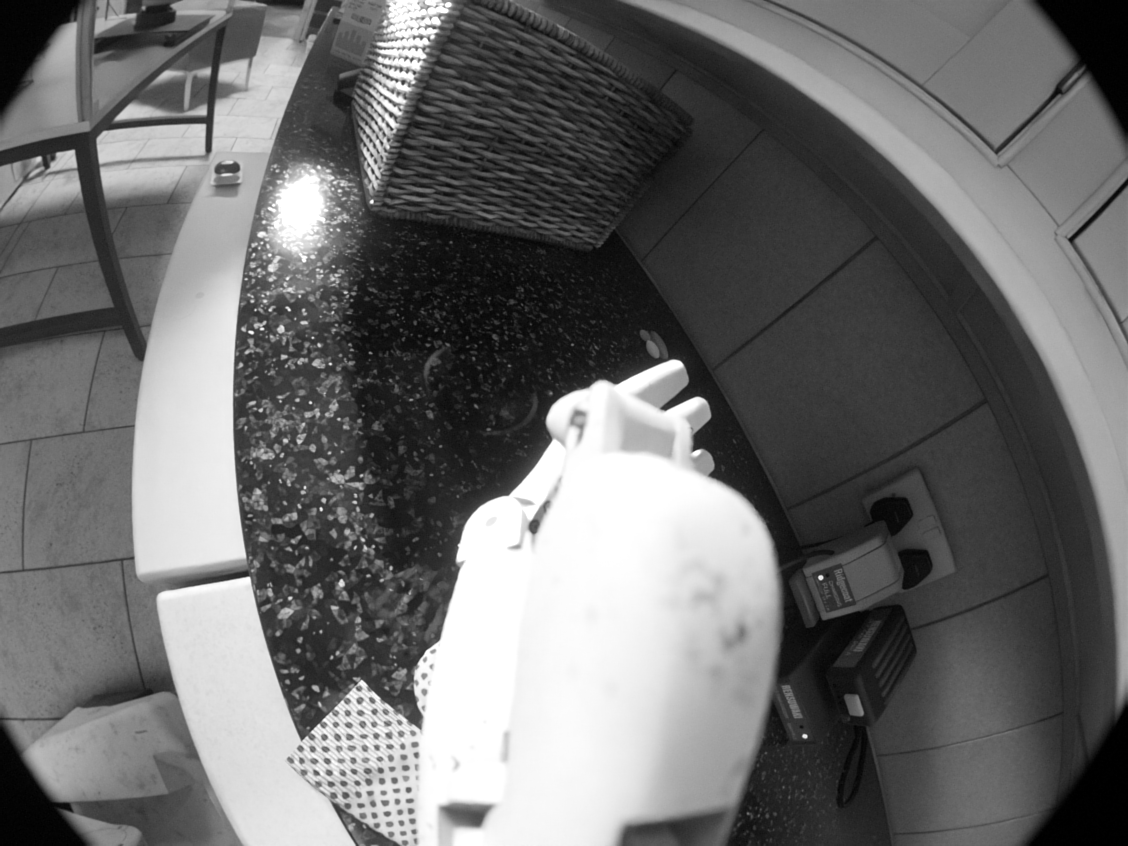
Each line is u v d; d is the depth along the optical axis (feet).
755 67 0.599
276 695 0.543
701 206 1.805
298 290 0.868
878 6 0.314
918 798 0.825
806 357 1.516
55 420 1.665
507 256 1.460
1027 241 0.280
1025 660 0.630
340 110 1.457
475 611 0.209
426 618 0.672
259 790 0.398
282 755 0.475
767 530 1.480
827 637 1.027
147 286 2.799
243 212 1.066
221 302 0.885
